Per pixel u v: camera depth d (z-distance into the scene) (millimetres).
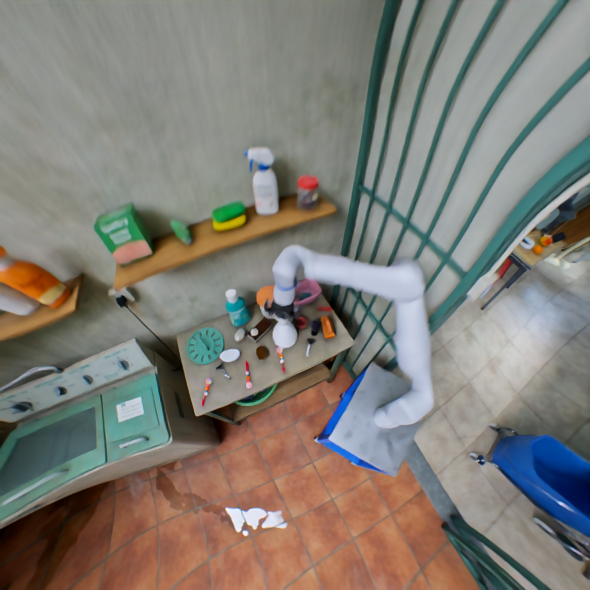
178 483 1267
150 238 656
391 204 769
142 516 1128
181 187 627
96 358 825
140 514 1134
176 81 402
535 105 312
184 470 1327
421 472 1281
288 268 601
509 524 1088
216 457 1399
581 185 331
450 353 1804
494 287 2221
